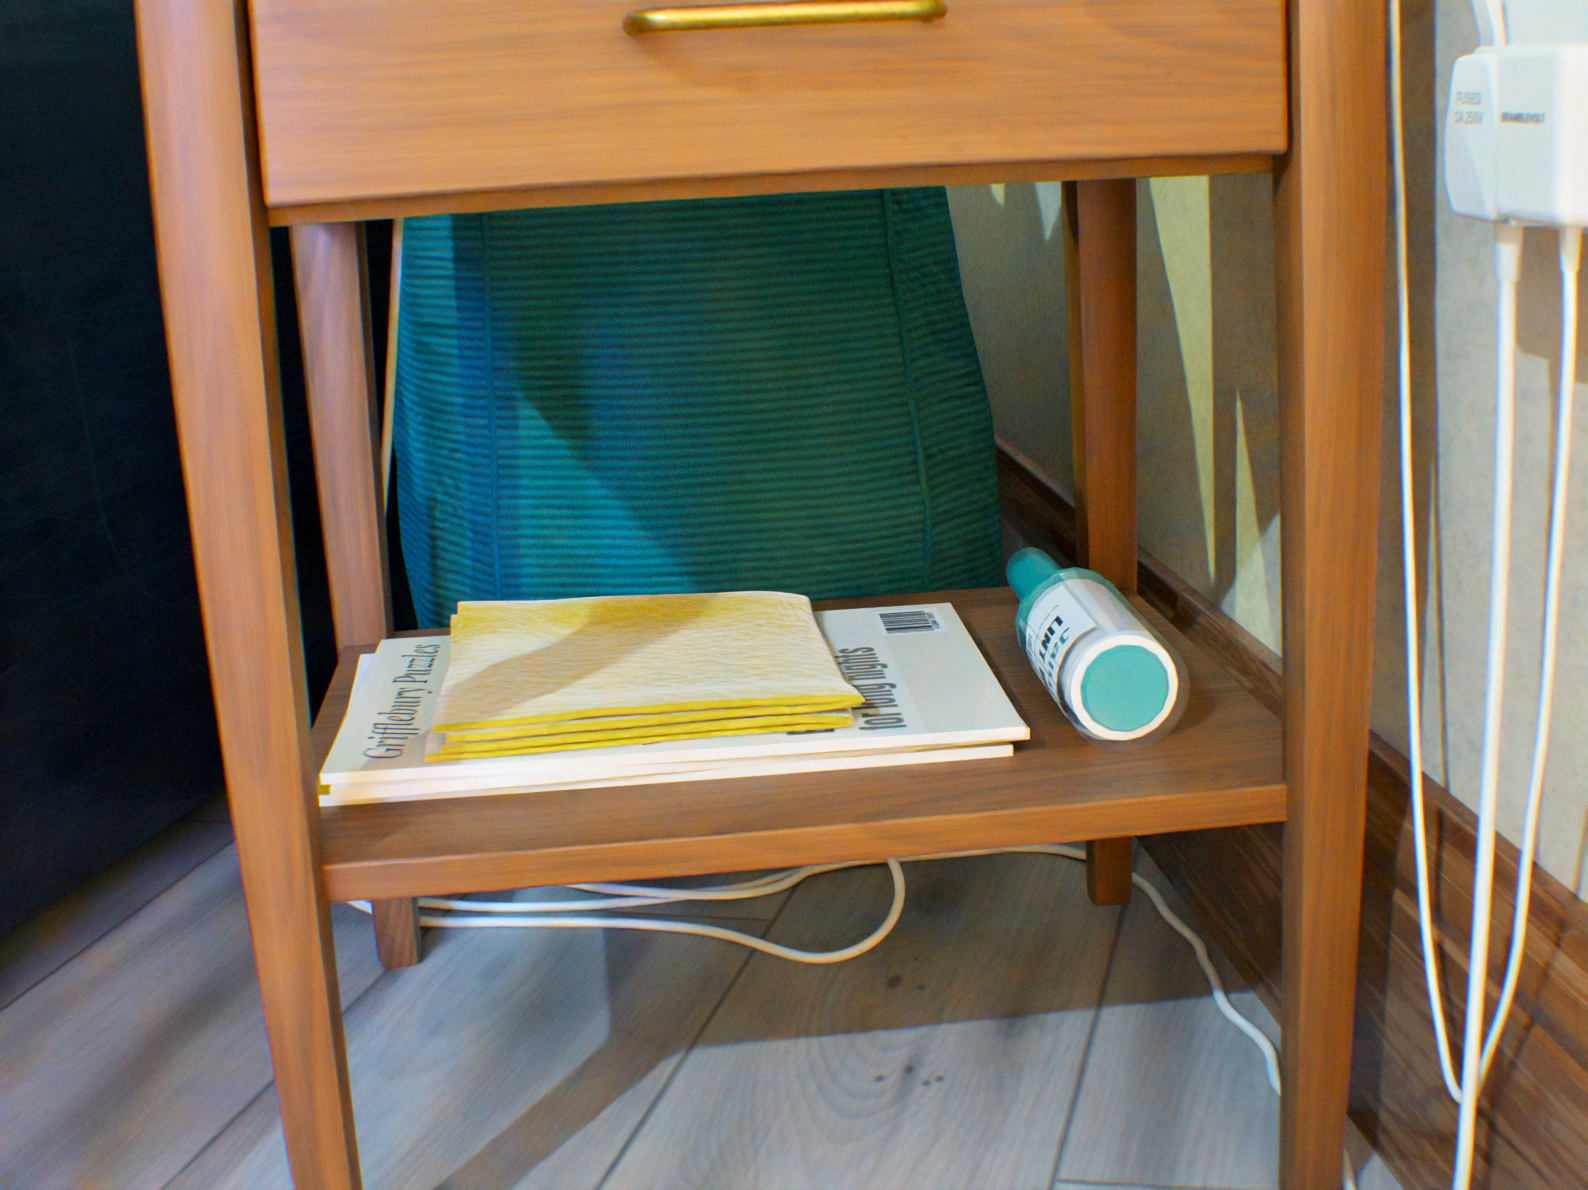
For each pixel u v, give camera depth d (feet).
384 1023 3.442
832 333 3.858
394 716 2.924
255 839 2.419
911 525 3.956
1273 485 3.334
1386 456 2.836
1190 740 2.802
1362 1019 2.889
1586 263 2.197
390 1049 3.344
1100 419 3.566
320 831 2.485
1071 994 3.440
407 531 4.374
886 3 2.170
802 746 2.728
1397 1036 2.754
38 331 3.530
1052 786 2.650
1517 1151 2.374
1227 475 3.578
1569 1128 2.231
